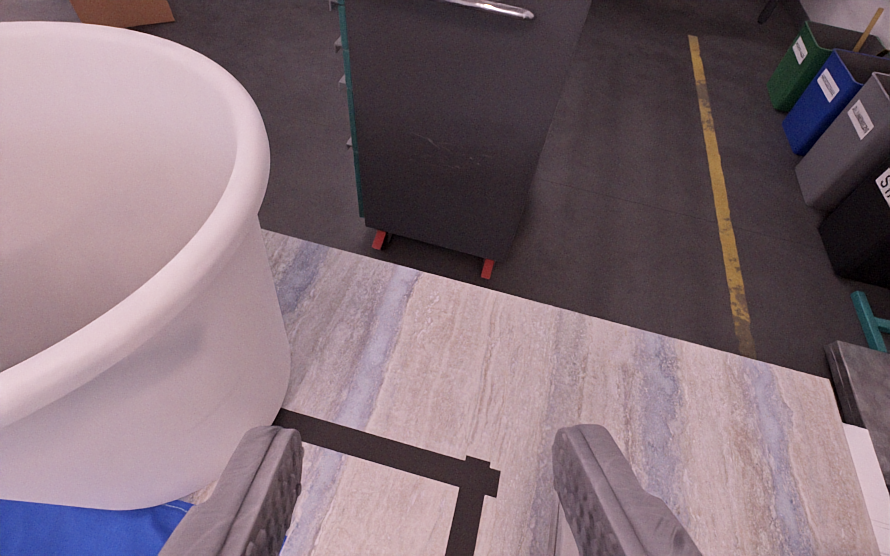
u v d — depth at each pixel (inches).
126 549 13.69
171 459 11.37
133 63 11.66
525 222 66.70
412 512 15.10
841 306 62.60
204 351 9.59
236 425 13.06
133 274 17.40
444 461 16.17
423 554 14.41
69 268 15.68
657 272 63.19
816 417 18.62
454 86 37.94
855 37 89.34
